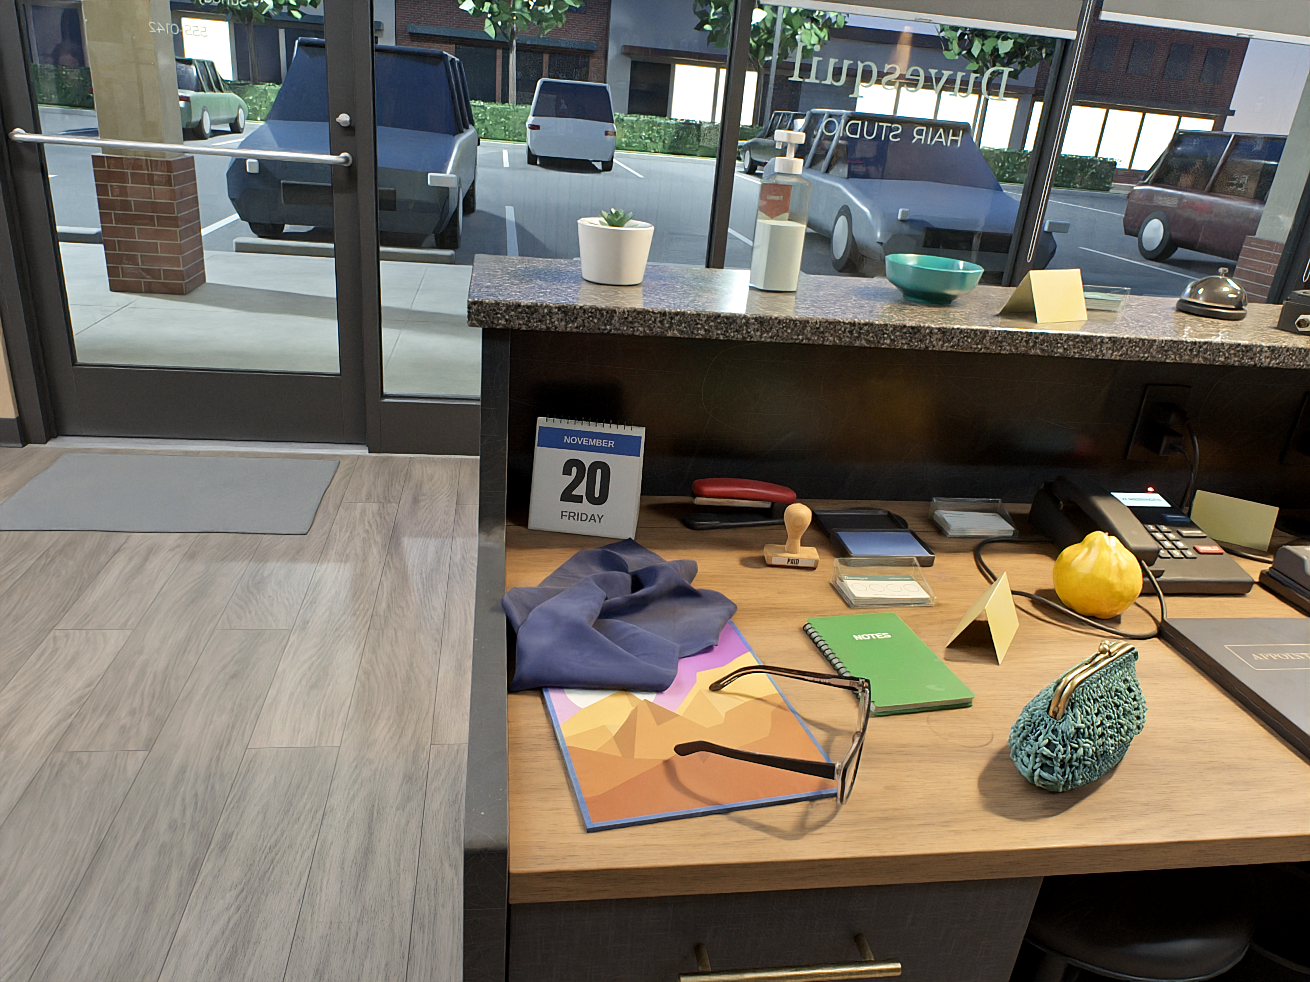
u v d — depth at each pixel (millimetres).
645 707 805
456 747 1902
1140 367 1281
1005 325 1049
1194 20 3141
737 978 675
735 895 686
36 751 1784
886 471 1290
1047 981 1185
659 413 1208
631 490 1113
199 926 1453
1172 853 716
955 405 1264
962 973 759
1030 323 1074
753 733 784
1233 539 1269
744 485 1164
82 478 2939
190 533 2668
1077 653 961
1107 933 967
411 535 2776
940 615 1011
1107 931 968
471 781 663
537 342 1147
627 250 1049
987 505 1324
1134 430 1316
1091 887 1009
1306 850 738
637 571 1005
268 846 1616
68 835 1599
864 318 1016
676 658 872
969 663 925
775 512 1192
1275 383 1323
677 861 649
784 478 1271
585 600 912
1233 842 721
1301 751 829
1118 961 962
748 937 706
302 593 2413
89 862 1549
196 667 2078
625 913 677
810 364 1210
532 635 855
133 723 1884
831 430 1252
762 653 910
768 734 785
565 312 957
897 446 1276
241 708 1958
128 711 1917
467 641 2270
